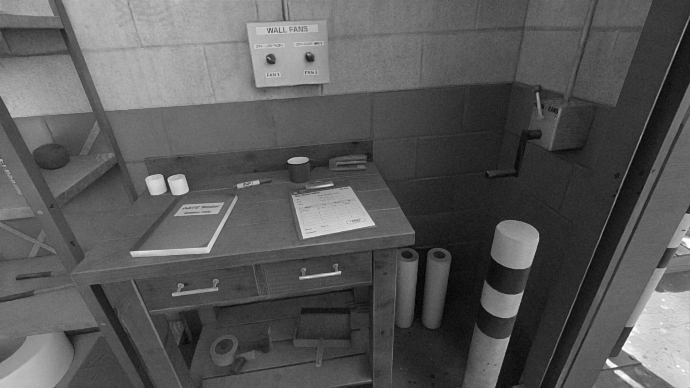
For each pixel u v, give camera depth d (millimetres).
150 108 1175
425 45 1208
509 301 977
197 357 1375
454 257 1722
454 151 1430
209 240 860
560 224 1152
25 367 1240
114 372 1392
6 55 1042
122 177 1259
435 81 1274
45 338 1338
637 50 724
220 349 1318
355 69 1211
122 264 821
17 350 1292
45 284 1206
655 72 692
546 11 1116
